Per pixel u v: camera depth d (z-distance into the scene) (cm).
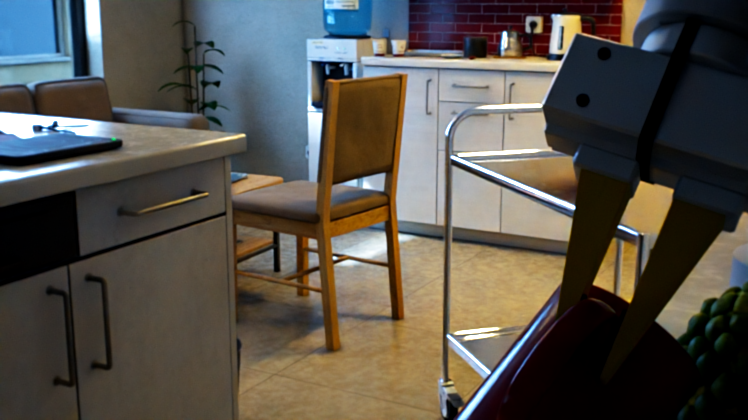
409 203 463.6
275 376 293.0
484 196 442.7
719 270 93.0
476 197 444.9
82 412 161.0
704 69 41.0
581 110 41.9
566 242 434.3
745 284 52.4
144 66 551.7
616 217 41.7
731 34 40.7
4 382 145.5
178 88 580.2
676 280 39.6
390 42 509.2
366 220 327.7
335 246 449.8
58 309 153.7
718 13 40.3
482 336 259.6
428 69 444.4
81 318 158.4
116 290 165.1
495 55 477.2
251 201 325.1
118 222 163.8
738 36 40.7
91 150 163.8
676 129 40.3
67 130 191.4
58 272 152.8
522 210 434.5
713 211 40.1
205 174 183.5
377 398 276.8
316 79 495.6
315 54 486.8
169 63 570.5
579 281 40.8
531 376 37.3
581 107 42.0
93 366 161.8
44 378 152.6
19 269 142.5
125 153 164.8
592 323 38.1
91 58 525.6
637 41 45.1
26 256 145.9
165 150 169.3
